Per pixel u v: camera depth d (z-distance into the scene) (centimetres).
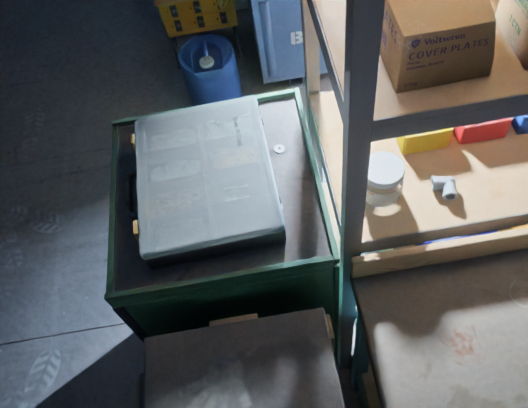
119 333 202.4
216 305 111.6
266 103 128.1
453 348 102.7
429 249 107.3
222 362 100.0
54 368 197.4
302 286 109.5
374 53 67.0
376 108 79.6
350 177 89.1
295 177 114.8
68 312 209.7
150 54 292.1
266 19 225.8
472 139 119.7
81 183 246.0
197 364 100.3
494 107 79.4
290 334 101.6
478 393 97.6
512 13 81.3
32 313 211.2
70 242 228.2
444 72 78.7
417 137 116.3
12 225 236.7
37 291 216.5
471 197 113.0
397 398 98.7
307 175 114.8
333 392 94.8
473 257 112.4
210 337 103.0
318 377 96.5
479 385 98.4
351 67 68.4
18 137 267.2
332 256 101.6
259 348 100.7
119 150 124.8
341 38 89.2
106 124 265.6
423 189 115.5
